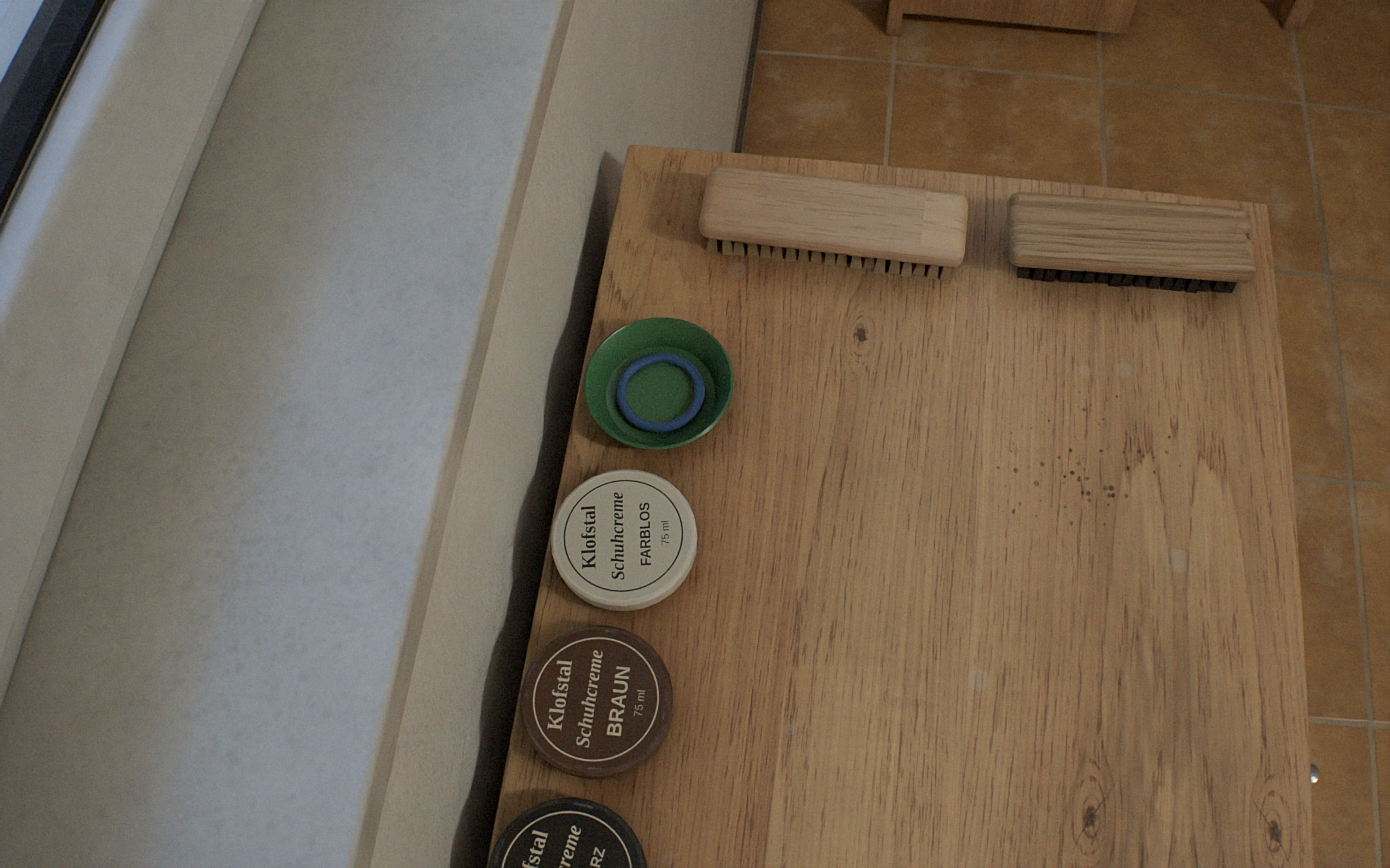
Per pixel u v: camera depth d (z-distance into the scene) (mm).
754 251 787
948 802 635
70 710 439
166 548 469
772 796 639
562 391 803
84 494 480
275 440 489
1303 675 660
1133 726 650
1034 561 694
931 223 755
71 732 436
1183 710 653
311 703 440
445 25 588
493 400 639
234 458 486
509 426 677
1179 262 740
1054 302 771
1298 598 680
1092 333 760
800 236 755
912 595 687
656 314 773
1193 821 626
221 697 441
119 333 500
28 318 404
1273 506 705
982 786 638
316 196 543
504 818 636
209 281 524
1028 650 671
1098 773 640
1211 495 710
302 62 580
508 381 666
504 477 676
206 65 505
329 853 416
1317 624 1486
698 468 725
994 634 676
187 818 421
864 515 709
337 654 448
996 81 1886
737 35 1677
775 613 684
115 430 492
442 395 496
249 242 533
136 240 467
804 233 755
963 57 1909
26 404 407
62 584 462
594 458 729
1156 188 1789
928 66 1903
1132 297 772
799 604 686
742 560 699
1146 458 721
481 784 684
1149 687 660
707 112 1428
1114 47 1915
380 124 561
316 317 515
